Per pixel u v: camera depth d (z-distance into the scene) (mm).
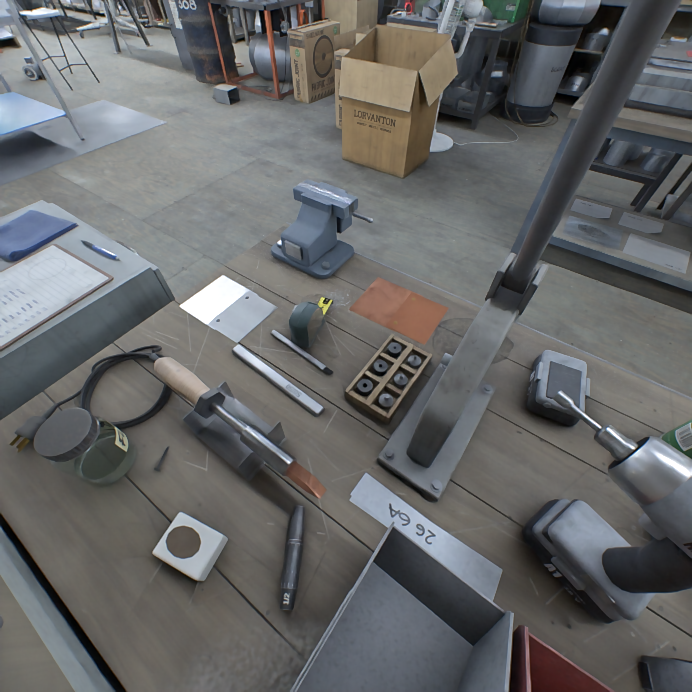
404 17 3207
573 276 2074
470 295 1976
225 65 4317
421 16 3233
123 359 611
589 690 320
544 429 535
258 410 557
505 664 292
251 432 457
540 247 324
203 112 3774
